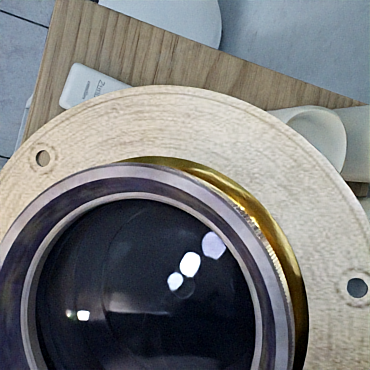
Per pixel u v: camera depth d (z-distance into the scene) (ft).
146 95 0.366
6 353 0.344
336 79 2.329
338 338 0.328
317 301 0.331
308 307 0.335
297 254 0.335
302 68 2.609
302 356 0.334
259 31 3.157
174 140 0.359
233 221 0.295
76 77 1.395
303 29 2.692
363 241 0.323
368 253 0.323
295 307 0.335
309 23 2.653
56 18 1.416
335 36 2.418
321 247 0.331
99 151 0.376
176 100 0.359
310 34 2.619
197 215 0.318
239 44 3.382
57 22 1.416
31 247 0.346
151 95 0.364
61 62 1.425
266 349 0.299
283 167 0.338
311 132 1.445
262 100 1.666
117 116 0.372
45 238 0.349
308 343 0.333
